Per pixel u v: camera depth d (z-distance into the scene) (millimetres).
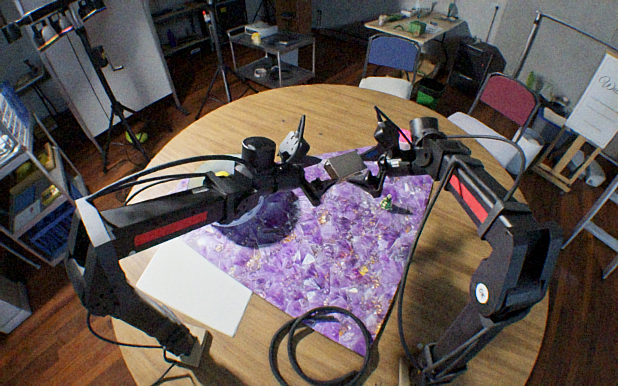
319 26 4136
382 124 486
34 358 947
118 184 248
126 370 1003
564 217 1473
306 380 475
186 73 3200
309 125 1059
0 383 785
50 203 1138
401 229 722
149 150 2151
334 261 669
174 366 495
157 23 2859
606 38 1410
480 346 291
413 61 1708
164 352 442
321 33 3918
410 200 790
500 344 479
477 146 956
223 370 496
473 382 434
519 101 1279
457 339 308
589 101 1169
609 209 1457
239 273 654
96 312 238
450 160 360
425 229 722
